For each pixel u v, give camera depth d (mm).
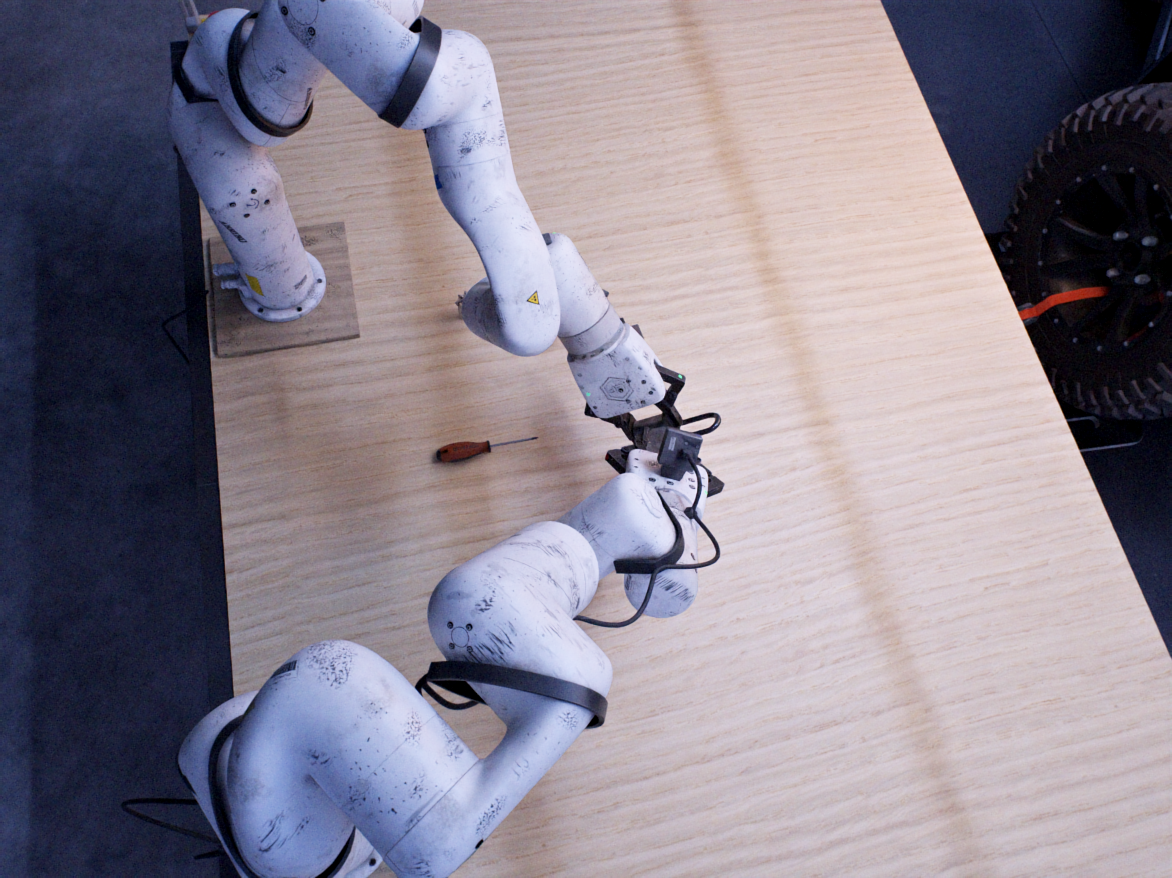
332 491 1215
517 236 906
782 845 1096
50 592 1802
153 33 2363
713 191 1464
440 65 812
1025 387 1376
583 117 1498
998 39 2636
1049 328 1982
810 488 1280
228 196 1029
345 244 1351
